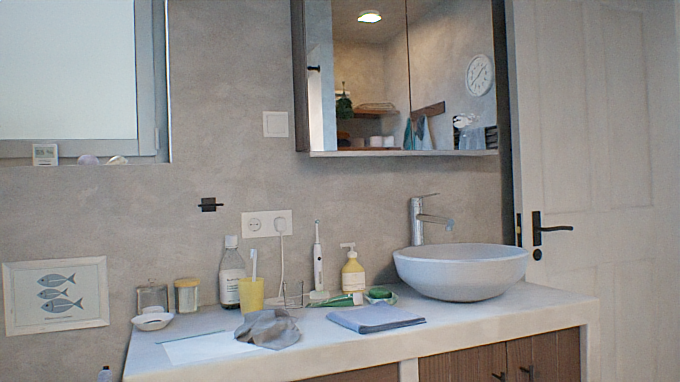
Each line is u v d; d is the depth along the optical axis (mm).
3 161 1447
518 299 1358
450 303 1350
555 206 1738
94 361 1331
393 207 1679
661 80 1989
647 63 1957
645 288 1928
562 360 1306
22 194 1275
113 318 1351
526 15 1692
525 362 1259
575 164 1778
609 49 1869
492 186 1834
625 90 1900
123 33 1591
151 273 1390
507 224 1857
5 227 1258
